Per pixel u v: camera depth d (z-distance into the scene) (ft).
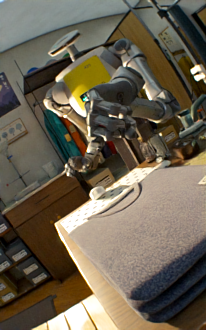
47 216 5.615
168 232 0.774
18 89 6.877
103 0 6.556
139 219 1.025
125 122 0.973
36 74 5.757
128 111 0.956
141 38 6.203
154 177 1.451
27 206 5.425
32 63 7.039
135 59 2.712
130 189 1.534
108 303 0.791
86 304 2.359
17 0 4.158
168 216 0.899
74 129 5.853
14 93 6.820
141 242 0.809
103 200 2.206
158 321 0.531
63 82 3.305
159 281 0.536
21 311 4.928
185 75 8.780
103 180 6.337
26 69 6.962
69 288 5.278
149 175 1.562
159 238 0.765
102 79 3.092
